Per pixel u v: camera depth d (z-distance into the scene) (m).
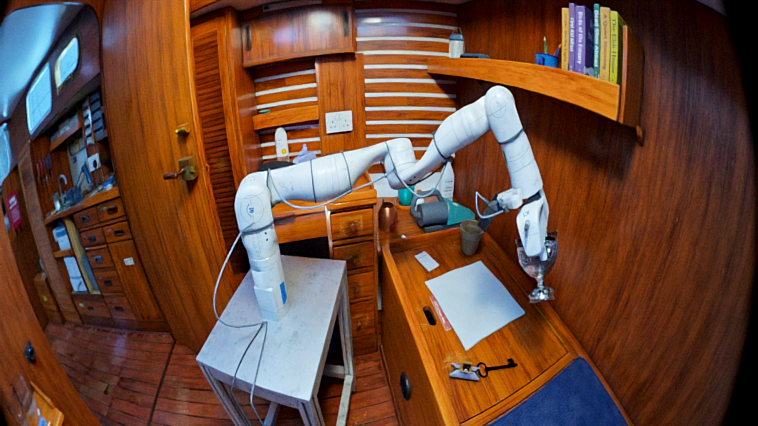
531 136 0.809
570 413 0.393
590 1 0.403
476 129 0.518
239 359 0.563
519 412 0.452
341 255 1.072
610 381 0.428
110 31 0.577
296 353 0.592
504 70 0.692
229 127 1.023
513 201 0.462
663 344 0.246
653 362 0.271
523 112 0.833
